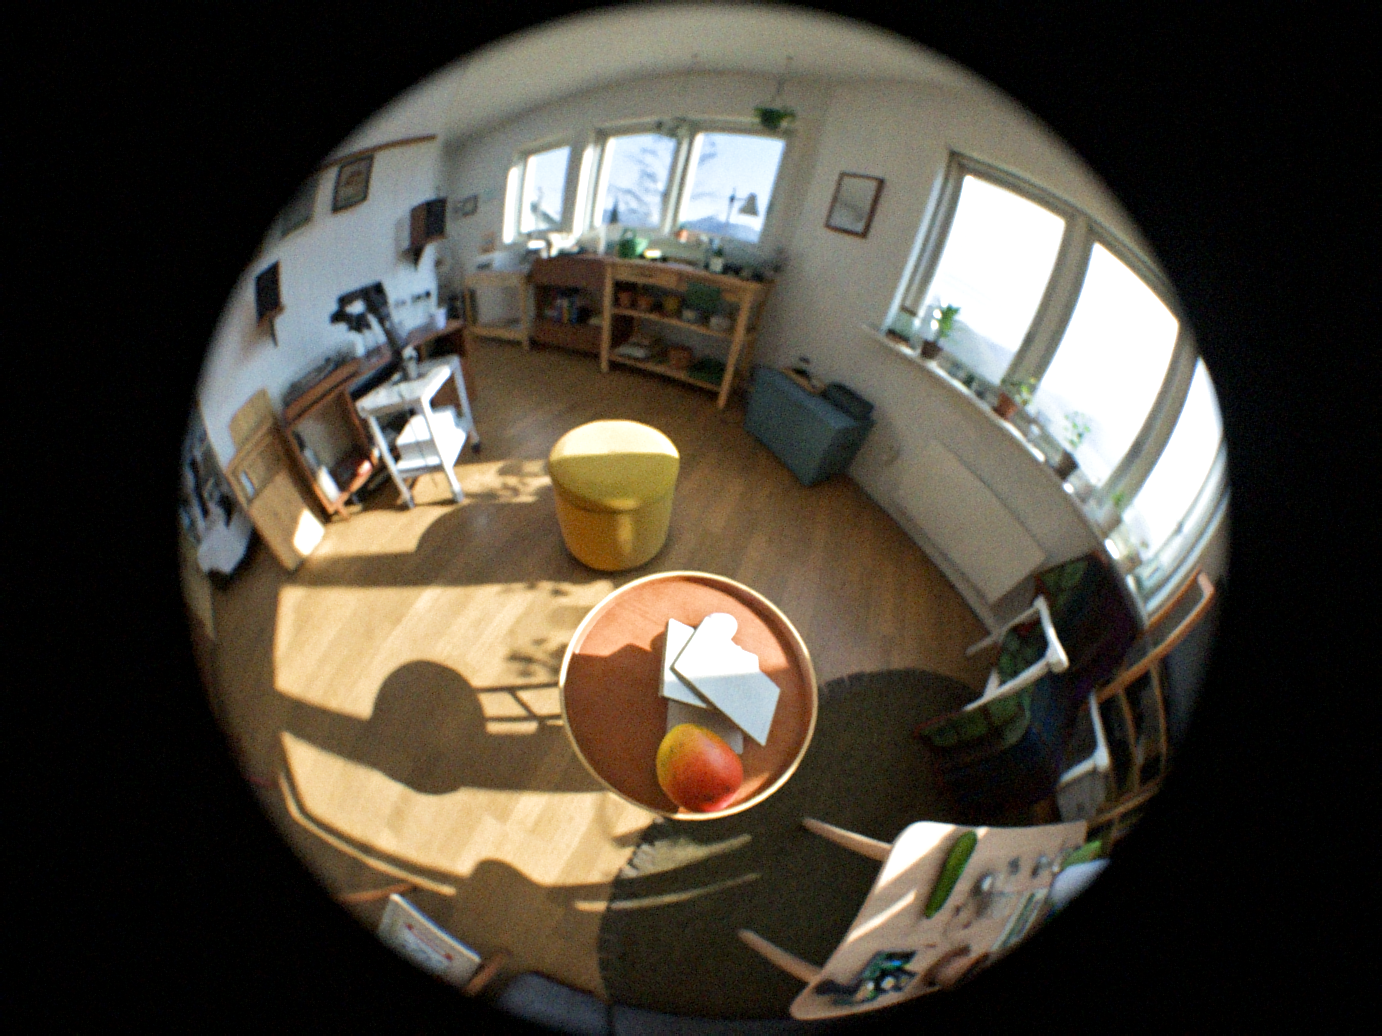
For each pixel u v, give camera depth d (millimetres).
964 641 1178
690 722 465
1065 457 716
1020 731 492
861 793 719
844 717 901
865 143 721
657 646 555
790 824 649
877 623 1180
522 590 999
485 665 799
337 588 732
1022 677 560
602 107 873
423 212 573
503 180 1441
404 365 773
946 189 642
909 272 1077
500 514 1183
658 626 581
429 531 1043
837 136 793
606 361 2117
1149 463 359
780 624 624
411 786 455
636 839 575
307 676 454
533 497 1278
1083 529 721
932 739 786
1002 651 770
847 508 1632
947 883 189
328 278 399
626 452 948
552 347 2422
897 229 965
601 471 876
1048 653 505
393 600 815
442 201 611
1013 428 943
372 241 506
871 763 792
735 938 360
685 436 1771
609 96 777
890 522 1638
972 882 181
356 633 675
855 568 1359
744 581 1209
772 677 552
